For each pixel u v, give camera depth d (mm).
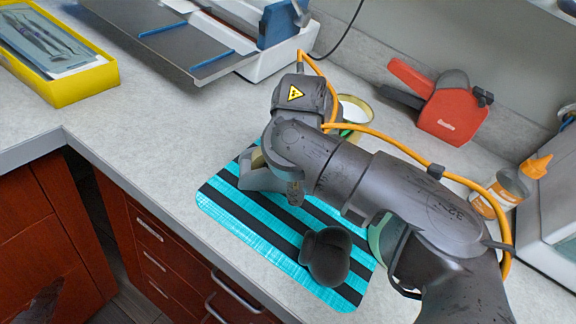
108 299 1013
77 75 465
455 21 631
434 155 645
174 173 448
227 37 607
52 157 520
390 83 756
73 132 450
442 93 630
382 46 719
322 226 450
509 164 696
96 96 510
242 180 437
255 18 548
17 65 458
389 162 242
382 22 708
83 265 780
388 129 666
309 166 248
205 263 550
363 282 407
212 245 389
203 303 699
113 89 532
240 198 446
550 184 525
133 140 469
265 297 374
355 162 242
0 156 402
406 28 687
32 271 638
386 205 224
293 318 361
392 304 398
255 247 401
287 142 253
